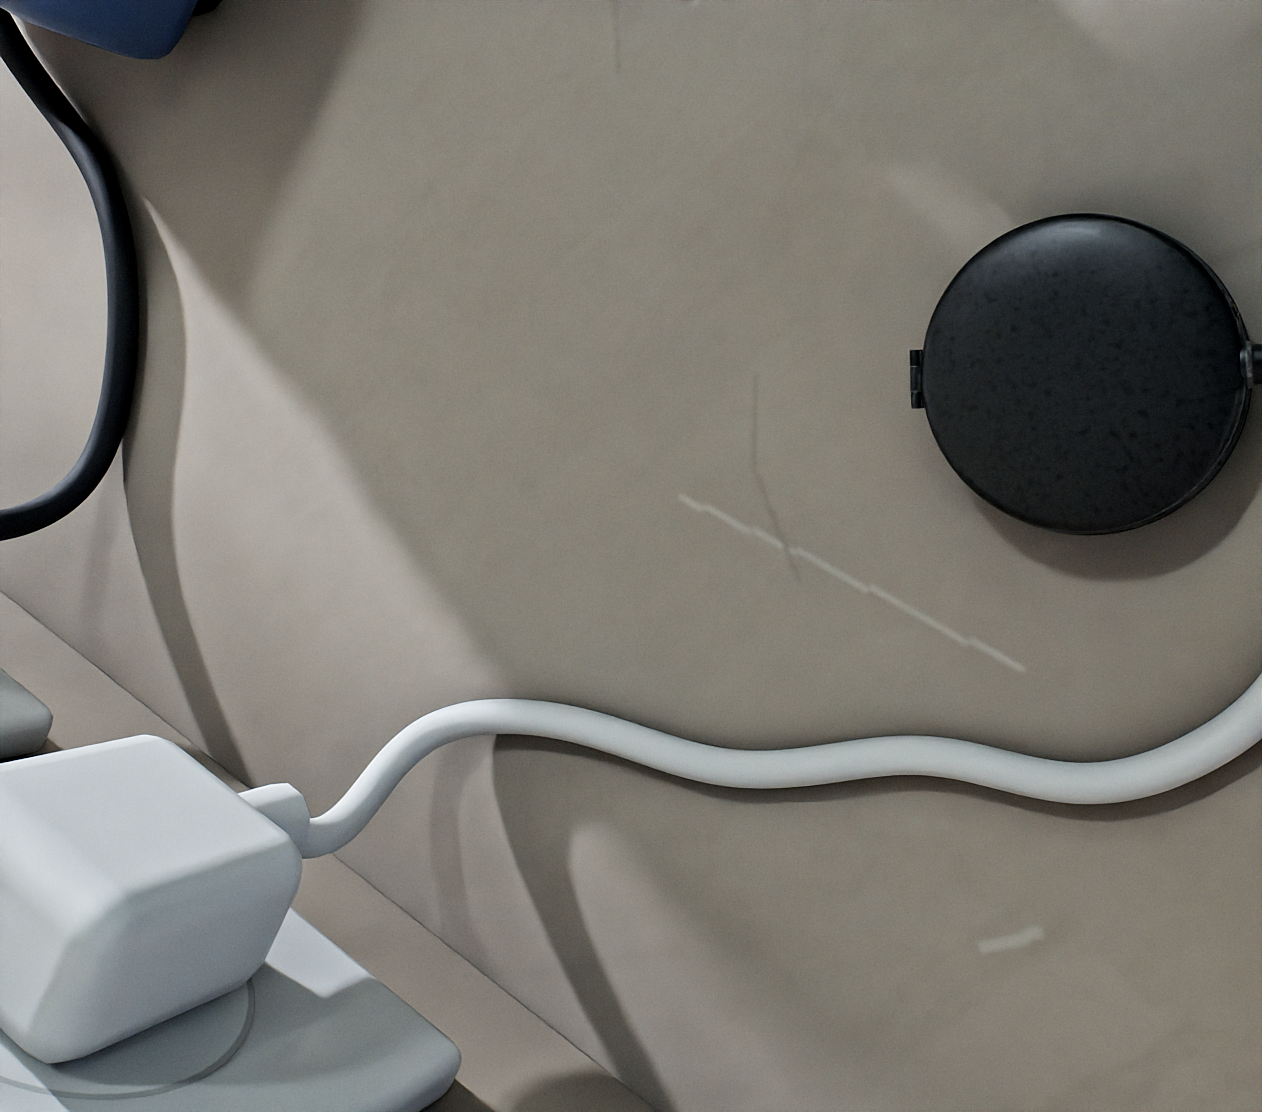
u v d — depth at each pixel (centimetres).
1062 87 23.4
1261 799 21.3
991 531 23.2
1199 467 20.9
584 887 25.3
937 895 23.0
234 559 28.9
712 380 25.3
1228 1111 21.1
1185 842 21.6
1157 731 21.9
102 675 29.6
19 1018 17.7
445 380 27.4
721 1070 24.1
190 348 29.8
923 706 23.3
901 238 24.2
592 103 26.7
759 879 24.1
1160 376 21.1
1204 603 21.8
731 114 25.6
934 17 24.3
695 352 25.5
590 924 25.2
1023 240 22.2
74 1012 17.6
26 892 17.8
